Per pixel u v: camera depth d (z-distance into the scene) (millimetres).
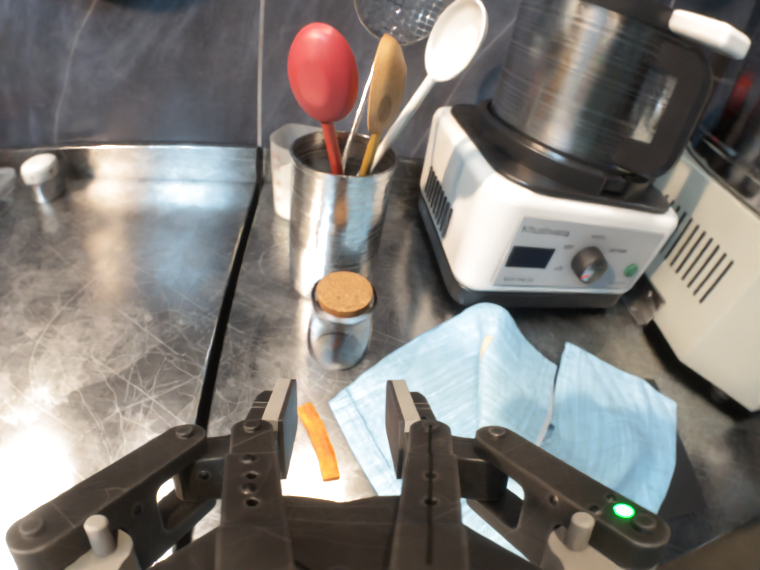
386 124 262
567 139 341
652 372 418
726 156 357
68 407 281
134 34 425
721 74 504
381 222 387
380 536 65
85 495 63
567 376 390
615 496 70
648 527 57
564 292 442
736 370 365
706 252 385
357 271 404
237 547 50
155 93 489
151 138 536
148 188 545
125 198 518
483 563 57
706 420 369
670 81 285
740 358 357
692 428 359
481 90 536
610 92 298
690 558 466
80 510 59
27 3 357
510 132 372
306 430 316
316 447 299
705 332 381
